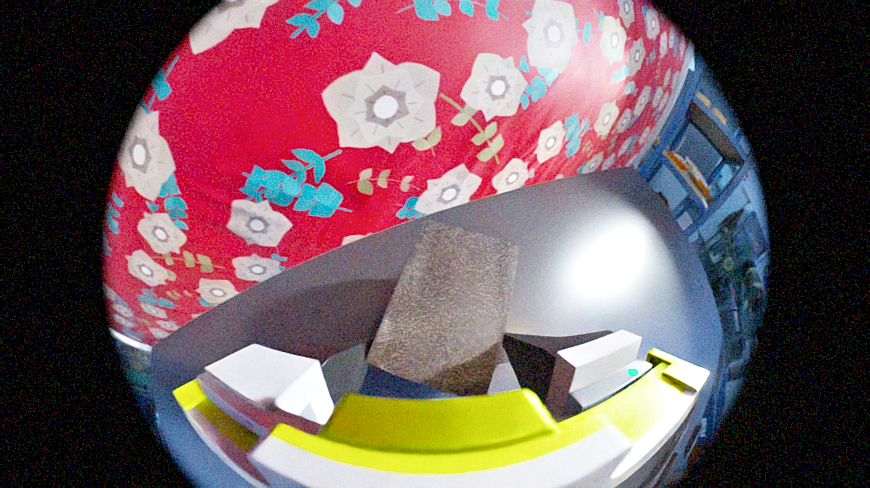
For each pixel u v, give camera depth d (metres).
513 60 0.096
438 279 0.111
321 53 0.056
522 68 0.104
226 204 0.094
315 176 0.130
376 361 0.087
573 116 0.168
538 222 0.237
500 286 0.108
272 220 0.137
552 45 0.080
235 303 0.170
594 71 0.102
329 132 0.106
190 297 0.117
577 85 0.123
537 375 0.060
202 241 0.095
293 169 0.114
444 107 0.126
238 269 0.151
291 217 0.148
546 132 0.184
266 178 0.105
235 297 0.174
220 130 0.052
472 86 0.114
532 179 0.264
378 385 0.144
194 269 0.103
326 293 0.186
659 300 0.170
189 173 0.050
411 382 0.147
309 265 0.203
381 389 0.142
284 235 0.159
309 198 0.143
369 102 0.101
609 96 0.138
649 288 0.183
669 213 0.295
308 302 0.180
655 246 0.225
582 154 0.251
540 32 0.068
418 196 0.206
